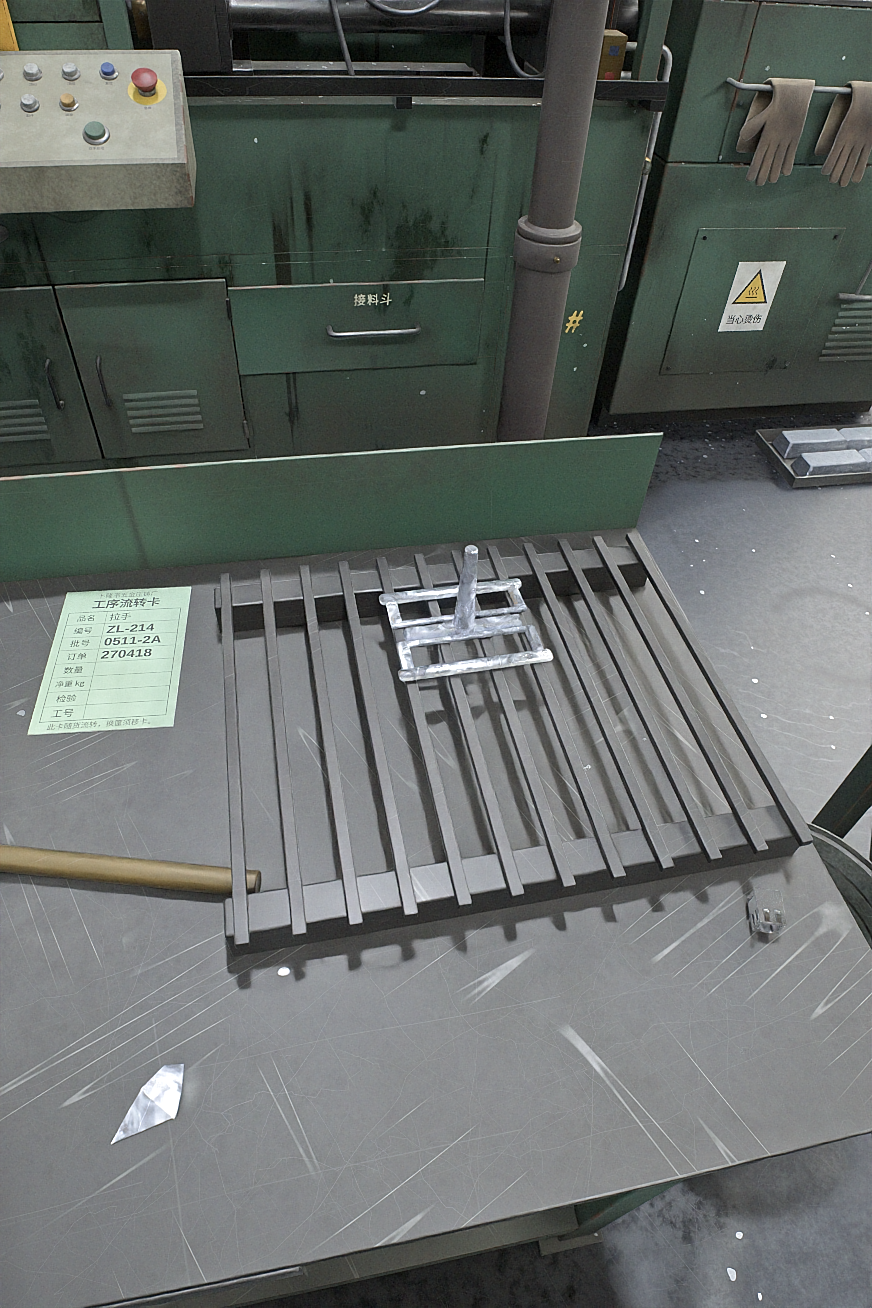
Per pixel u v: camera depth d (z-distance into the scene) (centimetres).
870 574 195.0
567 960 45.7
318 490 63.9
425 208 162.4
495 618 58.6
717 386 220.3
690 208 182.2
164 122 121.6
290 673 59.6
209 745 54.8
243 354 177.0
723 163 176.4
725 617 182.0
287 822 47.0
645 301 197.5
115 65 123.3
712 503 211.9
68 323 164.6
